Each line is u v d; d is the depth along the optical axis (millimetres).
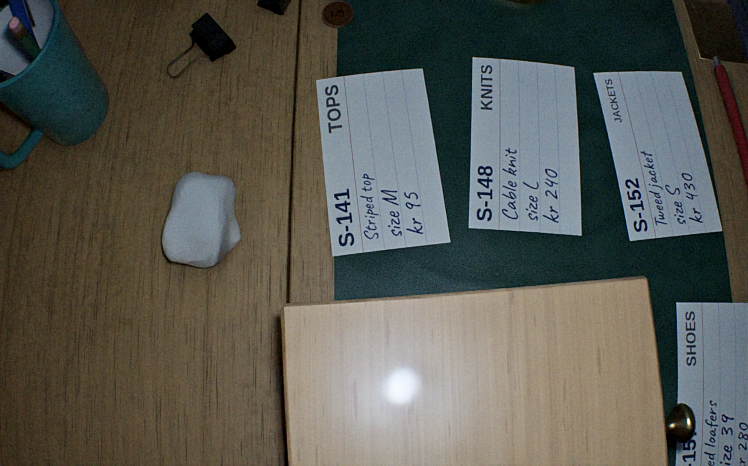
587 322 278
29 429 359
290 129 422
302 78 434
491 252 398
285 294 390
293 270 394
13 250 396
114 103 429
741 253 399
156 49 442
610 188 411
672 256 398
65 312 384
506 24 448
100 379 372
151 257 396
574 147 420
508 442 262
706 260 397
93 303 386
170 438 362
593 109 429
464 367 272
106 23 451
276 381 374
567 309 280
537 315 279
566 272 395
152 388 371
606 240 401
